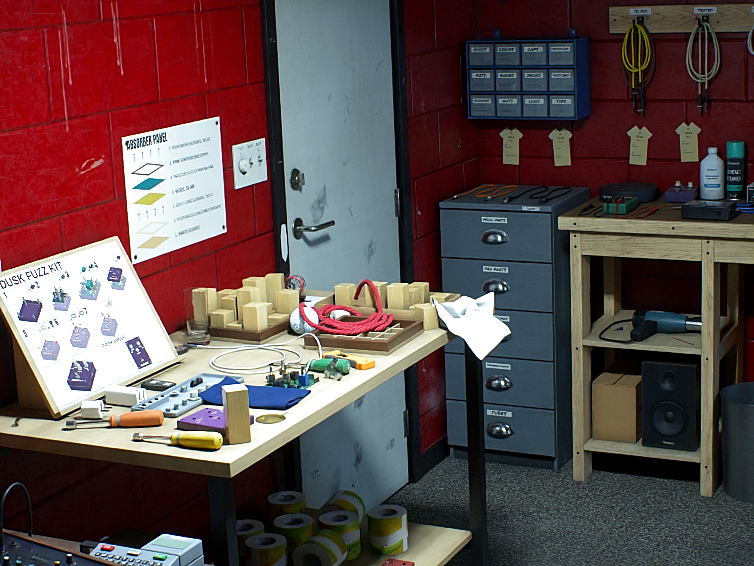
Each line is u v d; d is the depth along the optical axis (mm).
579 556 4320
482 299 3571
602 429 4919
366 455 4657
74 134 3247
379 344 3340
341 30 4337
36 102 3125
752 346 5044
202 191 3719
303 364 3253
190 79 3643
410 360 3352
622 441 4897
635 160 5084
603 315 5116
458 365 5083
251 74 3899
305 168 4192
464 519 4641
